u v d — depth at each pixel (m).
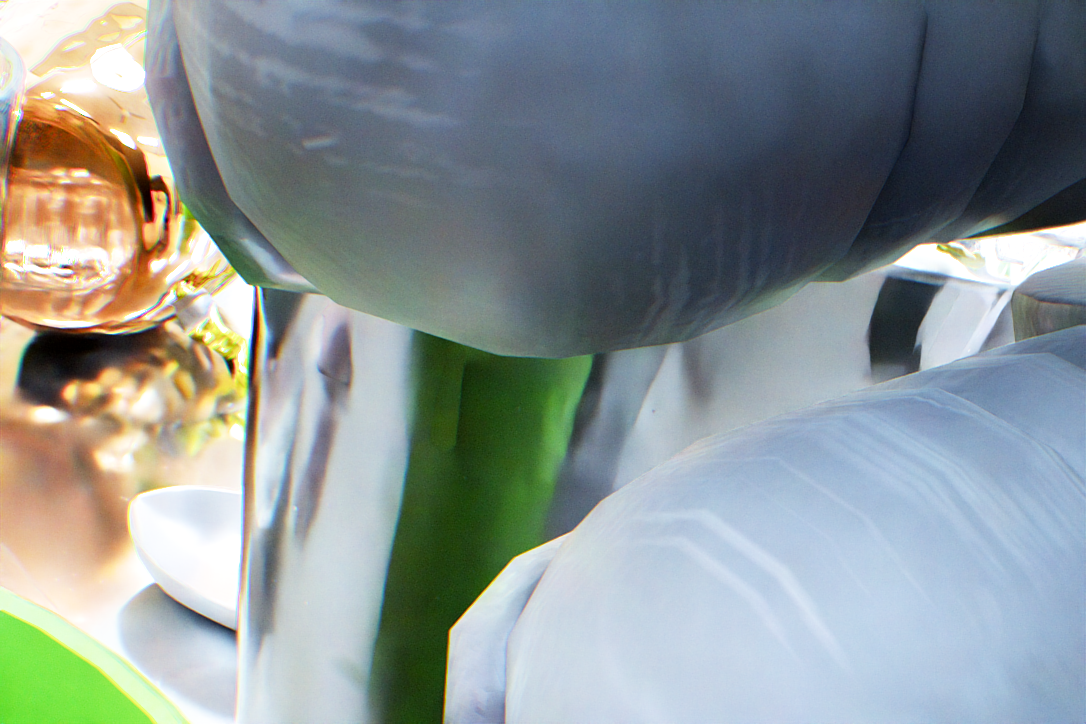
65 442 0.275
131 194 0.265
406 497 0.121
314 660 0.137
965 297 0.117
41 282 0.274
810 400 0.117
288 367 0.123
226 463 0.294
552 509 0.120
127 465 0.278
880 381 0.119
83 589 0.243
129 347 0.316
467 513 0.121
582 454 0.115
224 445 0.300
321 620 0.134
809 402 0.117
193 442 0.295
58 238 0.268
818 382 0.116
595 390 0.112
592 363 0.110
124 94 0.258
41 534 0.249
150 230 0.271
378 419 0.118
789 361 0.113
